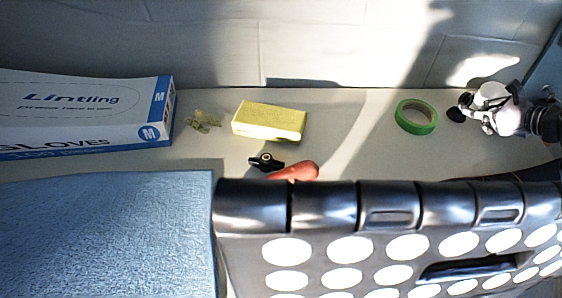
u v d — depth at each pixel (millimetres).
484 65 779
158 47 489
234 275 136
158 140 454
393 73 711
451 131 677
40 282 329
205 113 540
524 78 861
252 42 552
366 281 161
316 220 119
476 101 765
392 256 147
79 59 474
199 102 558
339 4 544
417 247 146
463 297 210
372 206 126
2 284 331
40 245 348
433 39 666
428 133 649
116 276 330
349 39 606
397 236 136
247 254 125
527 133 618
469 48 718
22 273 335
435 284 181
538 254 187
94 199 381
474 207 139
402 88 759
